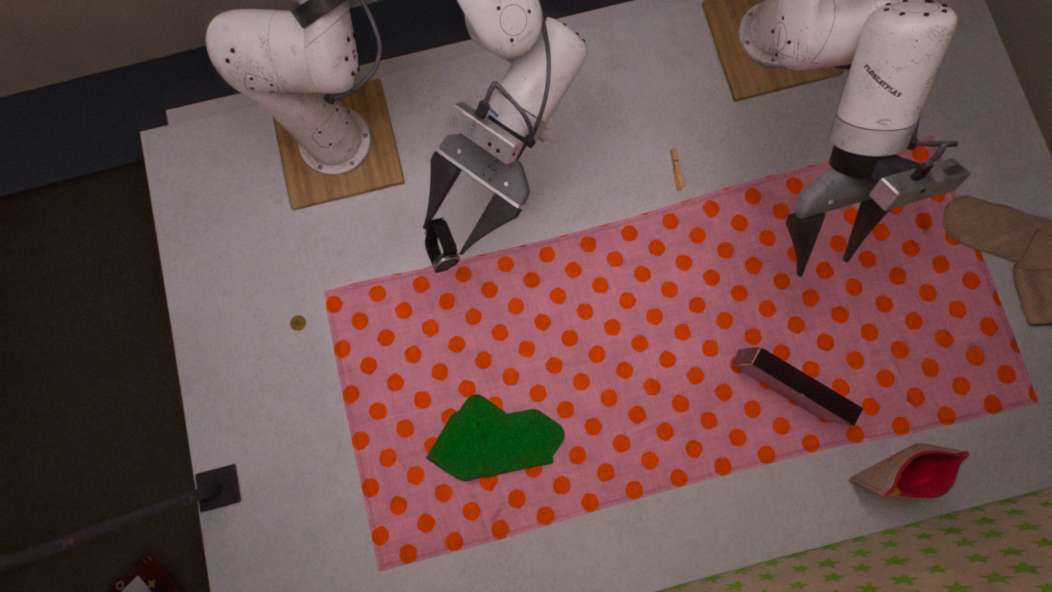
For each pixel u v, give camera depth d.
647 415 0.888
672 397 0.892
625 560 0.855
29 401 1.716
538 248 0.933
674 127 0.967
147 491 1.671
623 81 0.981
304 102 0.756
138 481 1.676
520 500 0.869
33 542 1.651
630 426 0.885
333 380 0.901
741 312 0.911
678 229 0.936
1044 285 0.907
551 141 0.964
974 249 0.926
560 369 0.900
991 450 0.877
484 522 0.864
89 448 1.693
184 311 0.921
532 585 0.850
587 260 0.929
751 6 0.988
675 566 0.853
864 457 0.877
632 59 0.988
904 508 0.865
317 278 0.928
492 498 0.869
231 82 0.679
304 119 0.777
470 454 0.873
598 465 0.876
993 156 0.954
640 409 0.890
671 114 0.971
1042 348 0.902
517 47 0.576
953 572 0.696
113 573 1.636
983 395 0.890
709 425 0.885
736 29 0.981
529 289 0.922
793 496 0.868
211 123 0.974
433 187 0.724
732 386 0.894
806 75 0.966
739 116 0.969
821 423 0.884
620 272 0.925
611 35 0.995
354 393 0.896
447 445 0.878
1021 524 0.776
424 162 0.960
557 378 0.898
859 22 0.557
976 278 0.918
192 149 0.966
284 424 0.891
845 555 0.810
